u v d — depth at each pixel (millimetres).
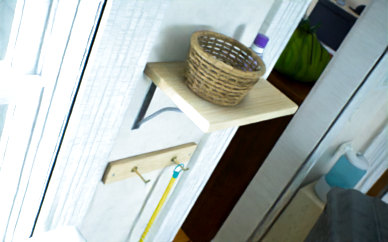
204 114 741
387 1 1669
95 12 658
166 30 791
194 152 1190
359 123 2250
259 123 2237
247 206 2271
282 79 2139
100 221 1103
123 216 1169
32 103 777
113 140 868
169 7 757
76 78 722
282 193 2120
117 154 952
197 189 1344
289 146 2050
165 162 1089
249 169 2322
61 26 704
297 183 2138
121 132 908
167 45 821
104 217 1103
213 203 2533
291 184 2078
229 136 1230
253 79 764
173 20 785
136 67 773
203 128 731
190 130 1100
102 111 791
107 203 1066
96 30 670
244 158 2334
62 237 824
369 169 2387
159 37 791
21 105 763
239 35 961
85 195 945
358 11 4464
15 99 746
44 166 832
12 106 769
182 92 772
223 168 2444
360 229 1383
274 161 2119
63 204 906
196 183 1302
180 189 1250
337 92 1855
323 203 2193
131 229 1258
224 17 881
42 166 837
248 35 985
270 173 2144
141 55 760
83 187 920
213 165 1289
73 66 718
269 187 2160
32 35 738
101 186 996
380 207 1544
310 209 2198
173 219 1370
